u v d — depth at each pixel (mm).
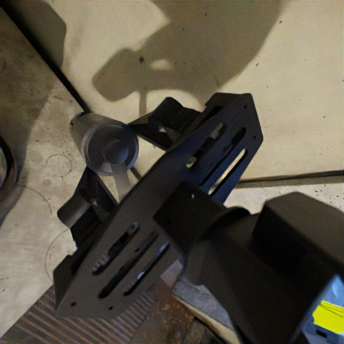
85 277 89
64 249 367
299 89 187
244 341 72
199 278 80
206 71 229
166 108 126
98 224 107
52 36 349
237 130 111
